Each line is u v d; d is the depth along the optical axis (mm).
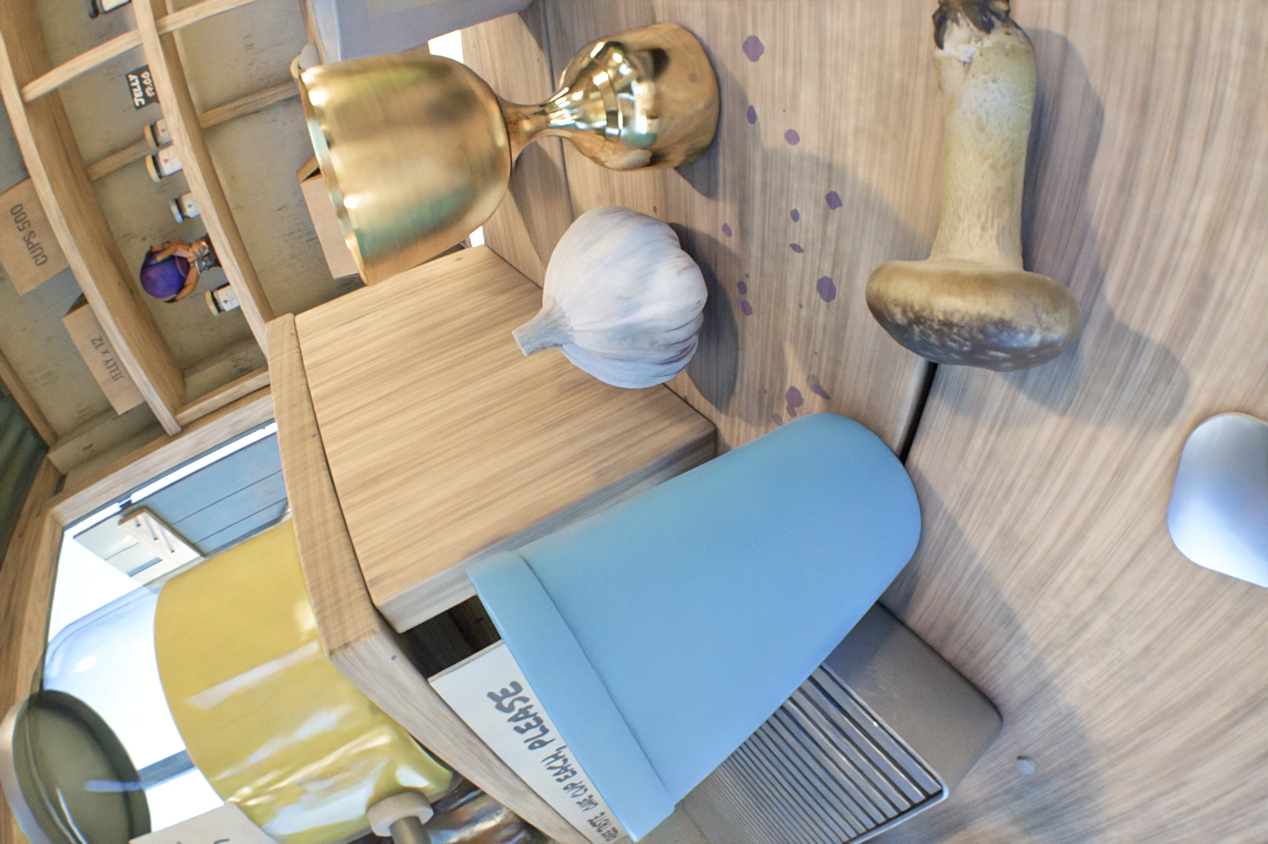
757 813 282
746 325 162
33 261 823
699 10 117
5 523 995
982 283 65
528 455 196
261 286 1413
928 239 98
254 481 1406
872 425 134
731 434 195
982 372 100
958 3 58
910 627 150
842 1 86
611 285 146
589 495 181
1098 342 75
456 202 105
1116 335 72
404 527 175
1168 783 77
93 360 1013
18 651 698
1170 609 74
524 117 119
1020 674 116
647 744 87
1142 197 59
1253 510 55
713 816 409
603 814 392
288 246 1452
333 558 166
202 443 1241
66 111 866
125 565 1271
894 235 105
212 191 1053
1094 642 93
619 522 108
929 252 99
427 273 324
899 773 131
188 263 1169
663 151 132
